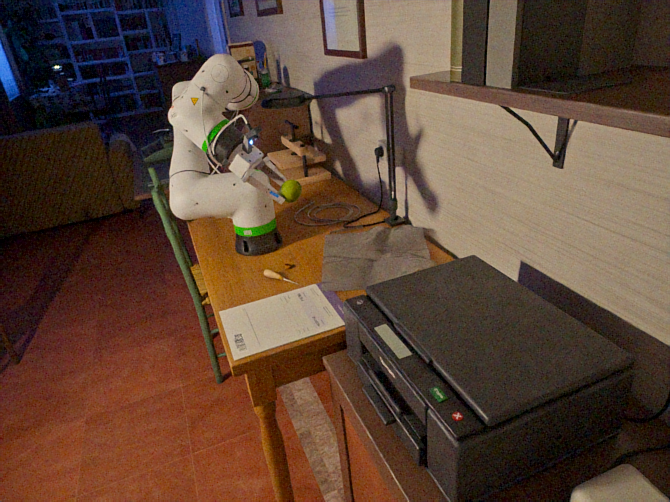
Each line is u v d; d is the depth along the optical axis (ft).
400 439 2.700
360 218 5.411
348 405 3.102
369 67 5.224
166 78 16.117
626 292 2.815
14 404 6.800
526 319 2.761
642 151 2.501
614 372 2.375
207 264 4.746
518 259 3.667
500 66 2.166
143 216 13.246
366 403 3.040
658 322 2.666
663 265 2.551
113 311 8.831
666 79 1.985
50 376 7.291
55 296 9.573
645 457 2.504
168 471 5.509
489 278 3.200
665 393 2.738
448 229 4.521
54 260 11.159
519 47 2.074
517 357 2.481
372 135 5.591
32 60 25.045
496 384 2.324
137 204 12.738
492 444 2.190
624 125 1.617
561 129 2.942
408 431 2.576
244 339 3.548
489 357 2.502
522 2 1.994
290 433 5.836
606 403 2.438
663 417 2.791
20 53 26.435
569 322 2.698
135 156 9.265
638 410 2.782
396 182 5.309
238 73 3.825
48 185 11.718
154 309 8.753
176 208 4.577
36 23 24.798
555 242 3.255
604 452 2.555
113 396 6.747
